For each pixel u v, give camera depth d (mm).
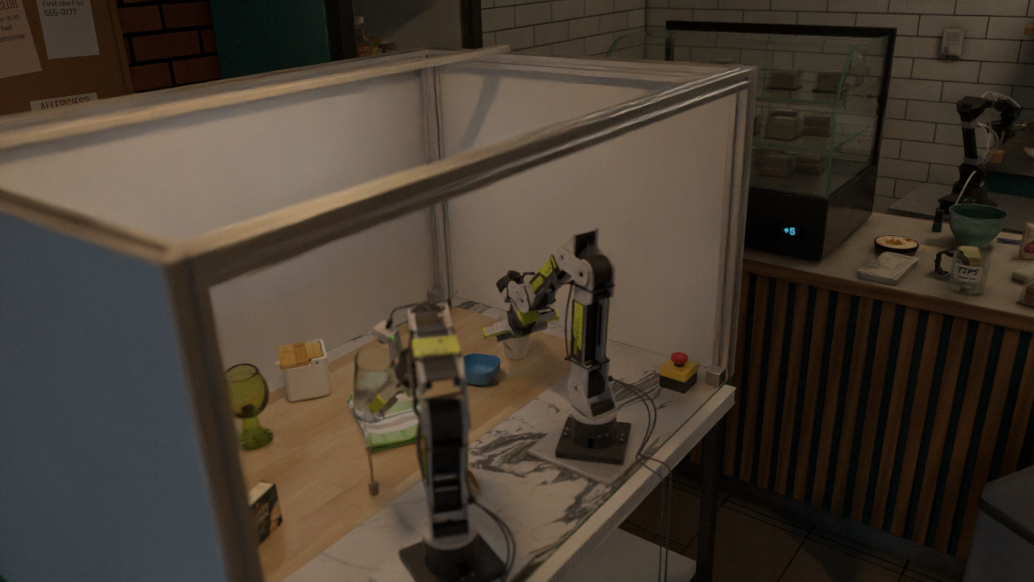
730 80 1677
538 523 1555
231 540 882
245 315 2002
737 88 1714
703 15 4697
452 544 1365
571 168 2150
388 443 1787
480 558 1432
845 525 2718
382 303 2379
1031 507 1790
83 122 1319
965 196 3329
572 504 1604
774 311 2568
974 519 2395
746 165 1846
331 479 1700
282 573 1447
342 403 1983
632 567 2301
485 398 1985
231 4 2590
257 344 2050
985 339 2217
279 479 1705
